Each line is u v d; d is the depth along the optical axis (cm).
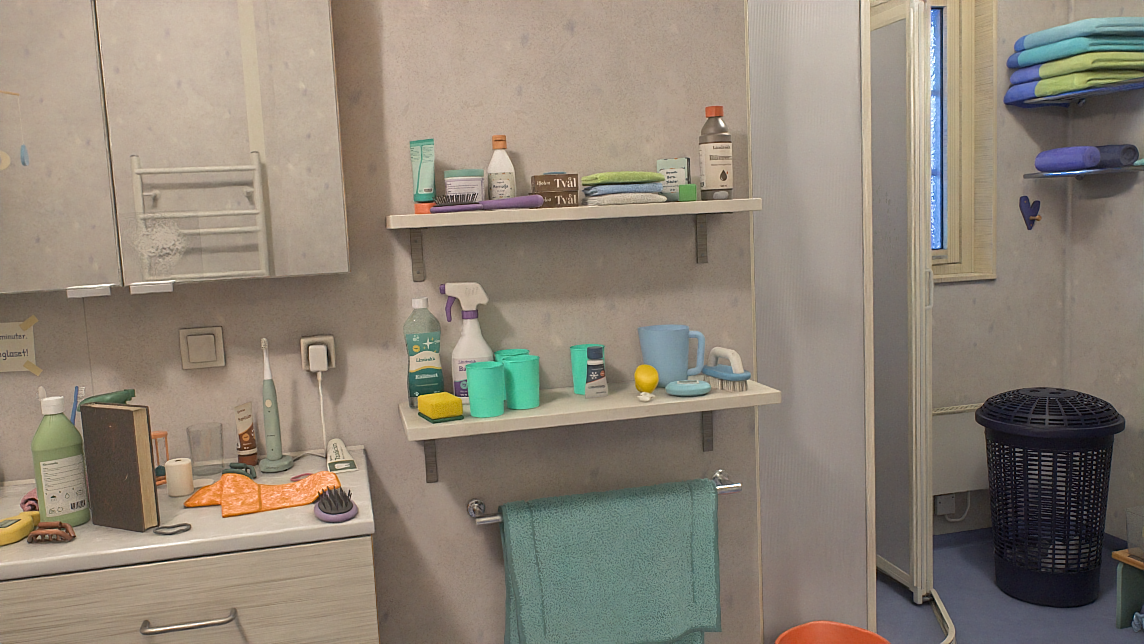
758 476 235.0
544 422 178.5
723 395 188.5
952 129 346.4
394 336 195.9
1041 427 287.6
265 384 179.8
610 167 203.4
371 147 191.0
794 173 229.9
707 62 206.3
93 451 150.8
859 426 241.2
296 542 146.8
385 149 191.7
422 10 190.7
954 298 342.4
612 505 199.1
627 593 202.5
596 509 198.8
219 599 144.8
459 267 197.7
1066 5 341.4
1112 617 289.0
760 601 238.8
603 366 191.9
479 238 198.1
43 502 149.7
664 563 203.5
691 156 207.6
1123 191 325.5
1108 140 330.2
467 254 197.8
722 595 220.2
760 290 230.8
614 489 211.1
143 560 141.4
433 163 186.6
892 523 315.2
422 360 189.1
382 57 189.7
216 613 144.9
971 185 349.7
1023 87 327.2
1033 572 298.6
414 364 189.0
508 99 196.7
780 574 240.0
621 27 200.9
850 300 237.0
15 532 145.6
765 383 233.6
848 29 229.5
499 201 181.1
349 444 195.9
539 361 203.9
